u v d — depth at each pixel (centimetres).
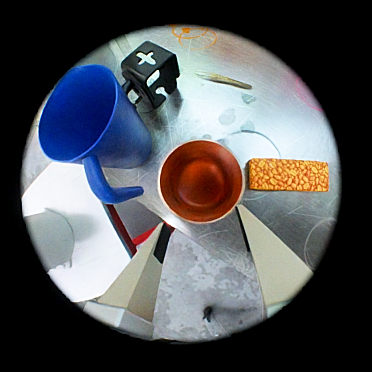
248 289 100.7
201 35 21.7
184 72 21.8
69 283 33.5
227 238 19.8
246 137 20.0
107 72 11.4
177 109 21.6
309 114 18.6
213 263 105.8
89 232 32.8
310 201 18.2
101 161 13.6
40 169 135.5
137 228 82.3
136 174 22.1
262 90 19.9
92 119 18.2
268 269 5.6
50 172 35.6
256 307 98.7
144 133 17.7
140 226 82.0
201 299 105.6
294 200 18.6
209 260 106.3
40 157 136.4
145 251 10.0
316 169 17.0
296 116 19.0
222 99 20.7
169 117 21.8
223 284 103.8
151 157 21.9
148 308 7.7
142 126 16.9
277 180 17.7
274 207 19.0
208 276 105.8
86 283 32.6
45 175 35.9
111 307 6.2
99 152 11.7
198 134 21.0
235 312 101.0
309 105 18.6
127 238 34.6
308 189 17.1
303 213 18.3
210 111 20.9
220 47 21.1
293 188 17.4
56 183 35.0
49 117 12.9
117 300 6.9
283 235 18.6
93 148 10.7
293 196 18.7
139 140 16.5
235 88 20.5
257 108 19.9
